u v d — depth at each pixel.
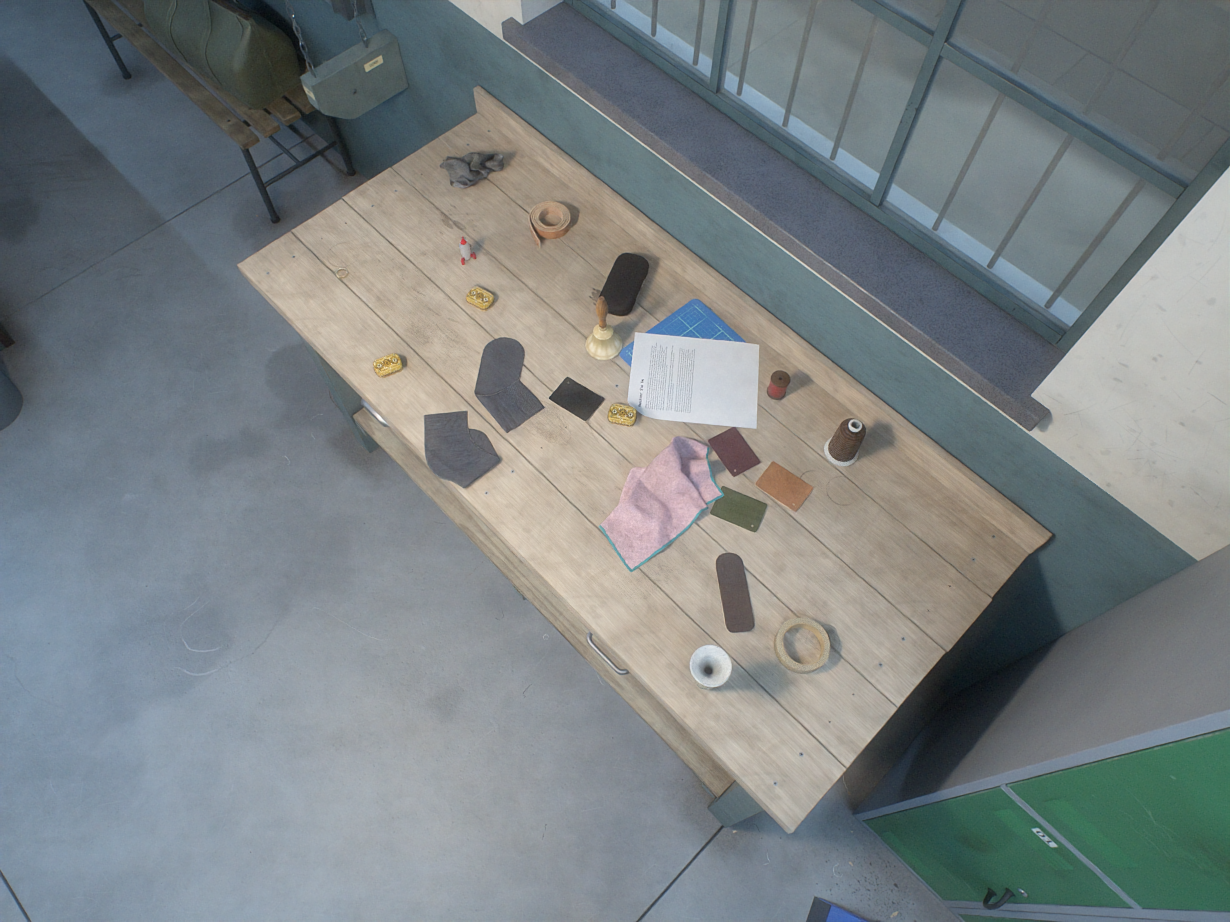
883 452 1.765
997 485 1.644
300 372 2.833
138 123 3.331
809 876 2.183
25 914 2.117
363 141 2.994
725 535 1.675
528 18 1.825
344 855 2.184
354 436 2.729
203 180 3.205
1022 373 1.450
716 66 1.653
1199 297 1.101
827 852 2.209
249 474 2.662
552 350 1.862
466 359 1.847
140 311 2.931
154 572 2.513
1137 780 1.097
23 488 2.625
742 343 1.876
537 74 1.907
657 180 1.828
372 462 2.689
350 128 3.007
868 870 2.192
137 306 2.940
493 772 2.281
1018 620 1.889
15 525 2.570
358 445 2.715
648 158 1.801
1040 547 1.668
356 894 2.145
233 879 2.154
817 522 1.691
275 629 2.443
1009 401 1.432
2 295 2.950
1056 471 1.500
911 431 1.702
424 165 2.099
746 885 2.171
